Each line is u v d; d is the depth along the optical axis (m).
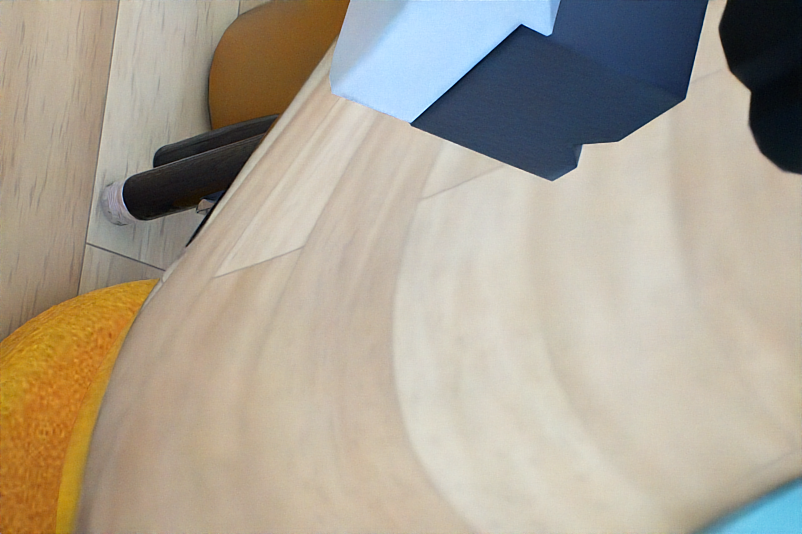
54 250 0.329
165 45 0.367
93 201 0.341
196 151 0.346
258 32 0.364
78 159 0.339
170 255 0.357
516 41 0.064
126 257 0.346
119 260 0.344
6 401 0.287
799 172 0.076
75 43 0.344
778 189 0.077
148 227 0.353
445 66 0.067
